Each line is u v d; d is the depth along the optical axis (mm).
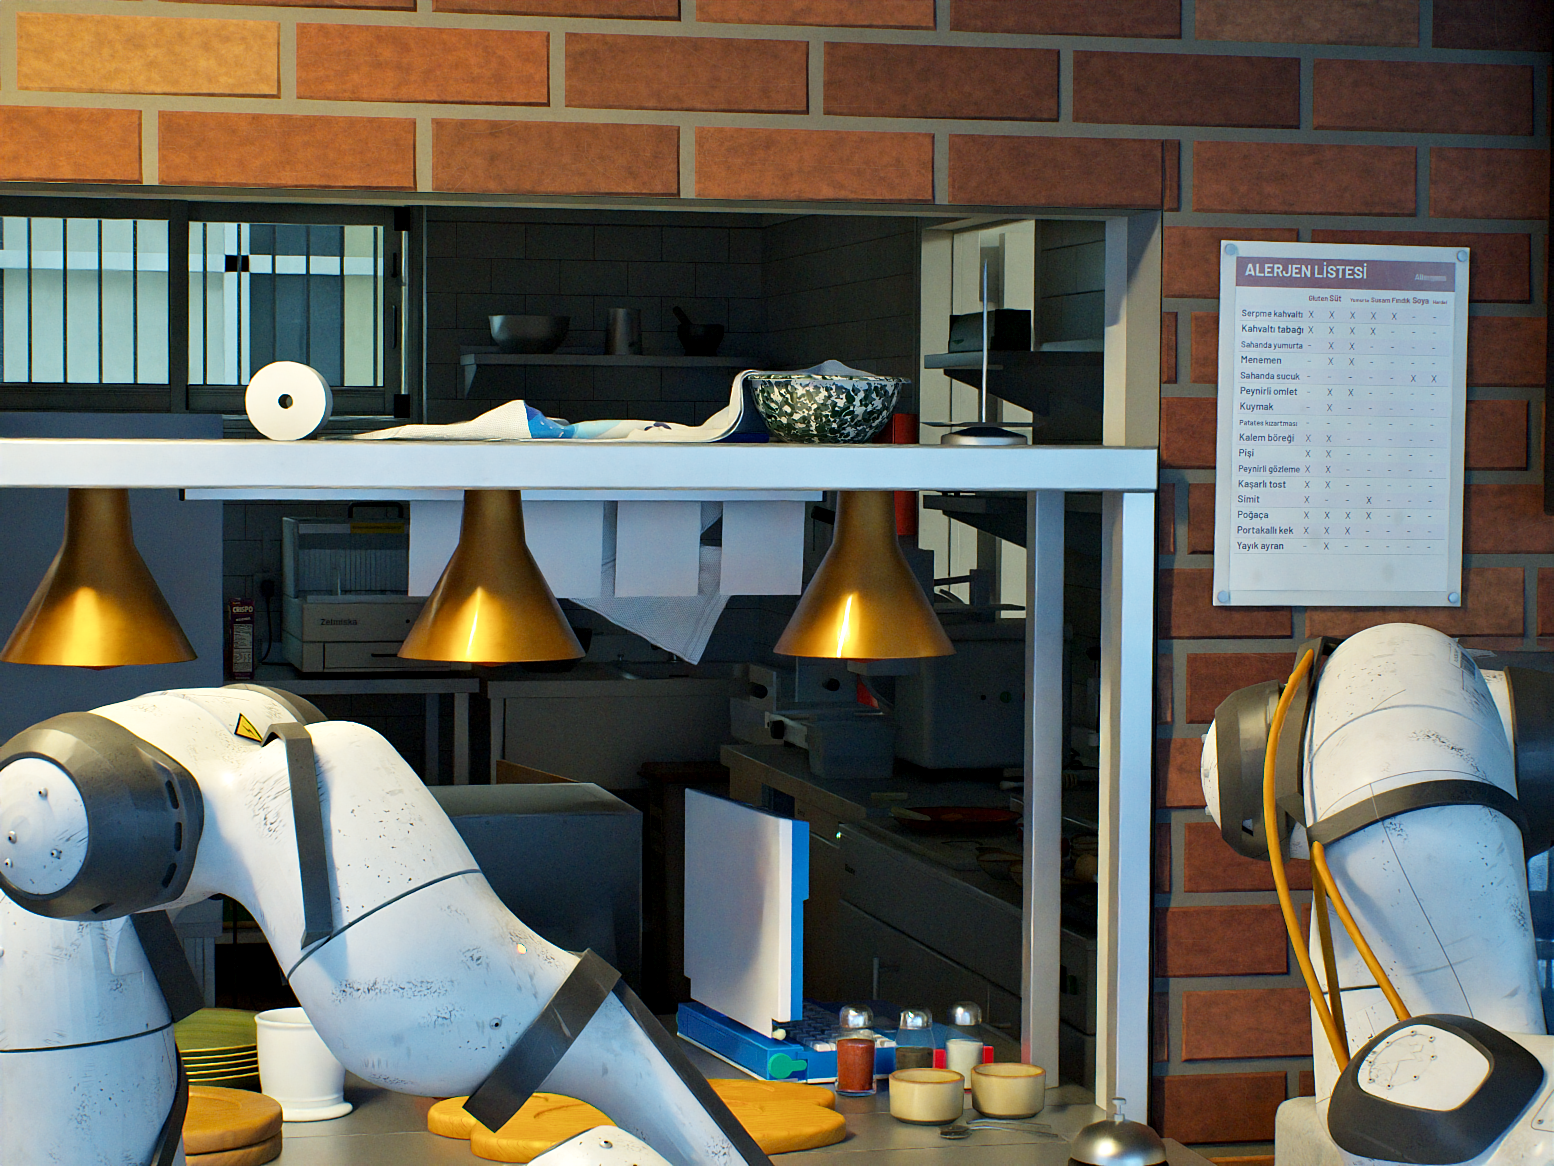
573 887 6356
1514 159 3003
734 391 2999
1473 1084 1480
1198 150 2934
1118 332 3046
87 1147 1713
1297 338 2957
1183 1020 2969
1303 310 2957
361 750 1643
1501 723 1760
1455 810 1674
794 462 2836
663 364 9471
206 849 1644
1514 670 1877
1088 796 5817
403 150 2772
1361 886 1690
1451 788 1675
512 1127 2899
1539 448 3024
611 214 9699
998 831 5628
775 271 9631
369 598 8919
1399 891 1680
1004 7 2887
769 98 2841
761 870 3223
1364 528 2980
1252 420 2951
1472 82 2990
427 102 2776
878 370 8518
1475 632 3014
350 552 9165
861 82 2860
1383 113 2971
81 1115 1712
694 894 3414
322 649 8887
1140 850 2935
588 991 1634
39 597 2821
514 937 1629
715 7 2828
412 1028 1595
